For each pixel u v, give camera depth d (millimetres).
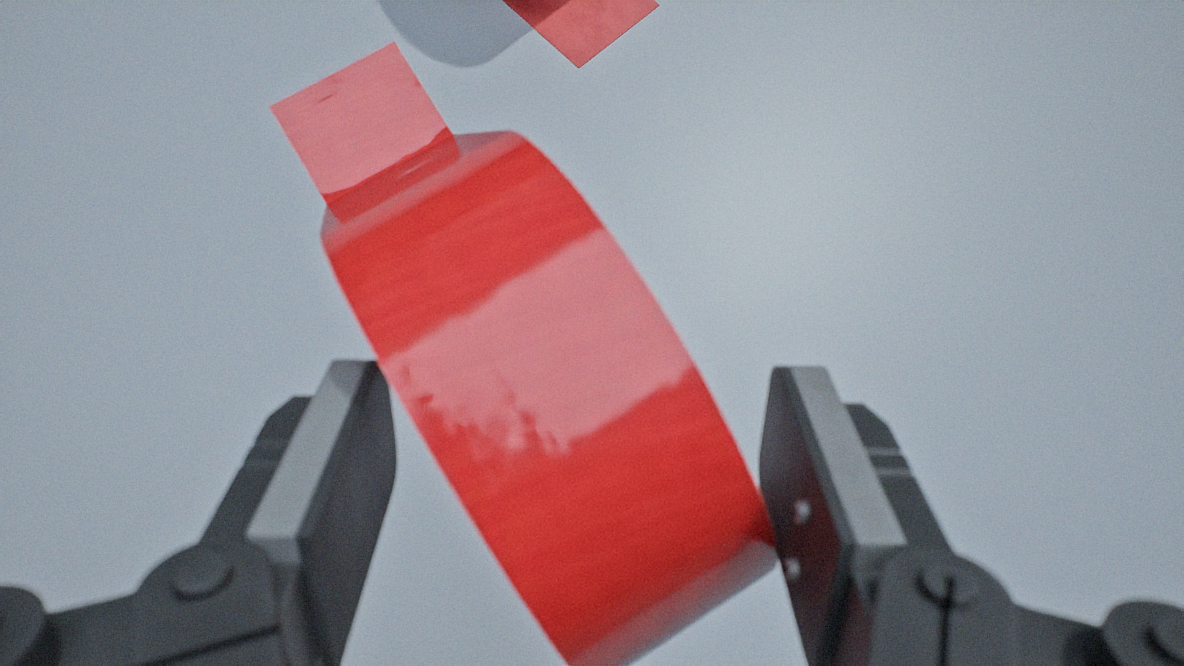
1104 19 513
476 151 125
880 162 463
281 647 75
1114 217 464
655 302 102
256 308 403
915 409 415
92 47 444
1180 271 456
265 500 93
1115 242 459
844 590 92
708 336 419
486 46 467
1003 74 492
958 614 79
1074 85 493
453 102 453
